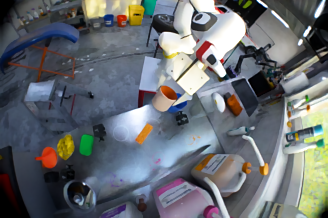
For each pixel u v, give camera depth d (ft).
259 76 6.161
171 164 1.678
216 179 0.983
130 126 1.713
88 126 1.440
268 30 15.148
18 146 1.603
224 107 2.550
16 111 1.984
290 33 10.747
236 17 0.577
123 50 5.984
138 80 5.475
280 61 15.650
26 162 0.798
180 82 1.060
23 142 1.852
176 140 1.893
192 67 0.954
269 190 0.681
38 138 2.397
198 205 0.717
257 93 6.707
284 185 0.752
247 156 1.641
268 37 15.993
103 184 1.166
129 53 6.046
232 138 2.421
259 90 6.483
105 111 4.248
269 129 1.955
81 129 1.371
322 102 1.257
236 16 0.576
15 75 2.236
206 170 1.259
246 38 13.626
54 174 0.798
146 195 1.200
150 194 1.225
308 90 1.775
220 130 2.378
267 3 10.354
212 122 2.352
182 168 1.556
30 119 2.411
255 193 0.704
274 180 0.771
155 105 1.249
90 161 1.239
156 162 1.611
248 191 0.859
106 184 1.184
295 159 0.924
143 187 1.244
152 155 1.642
